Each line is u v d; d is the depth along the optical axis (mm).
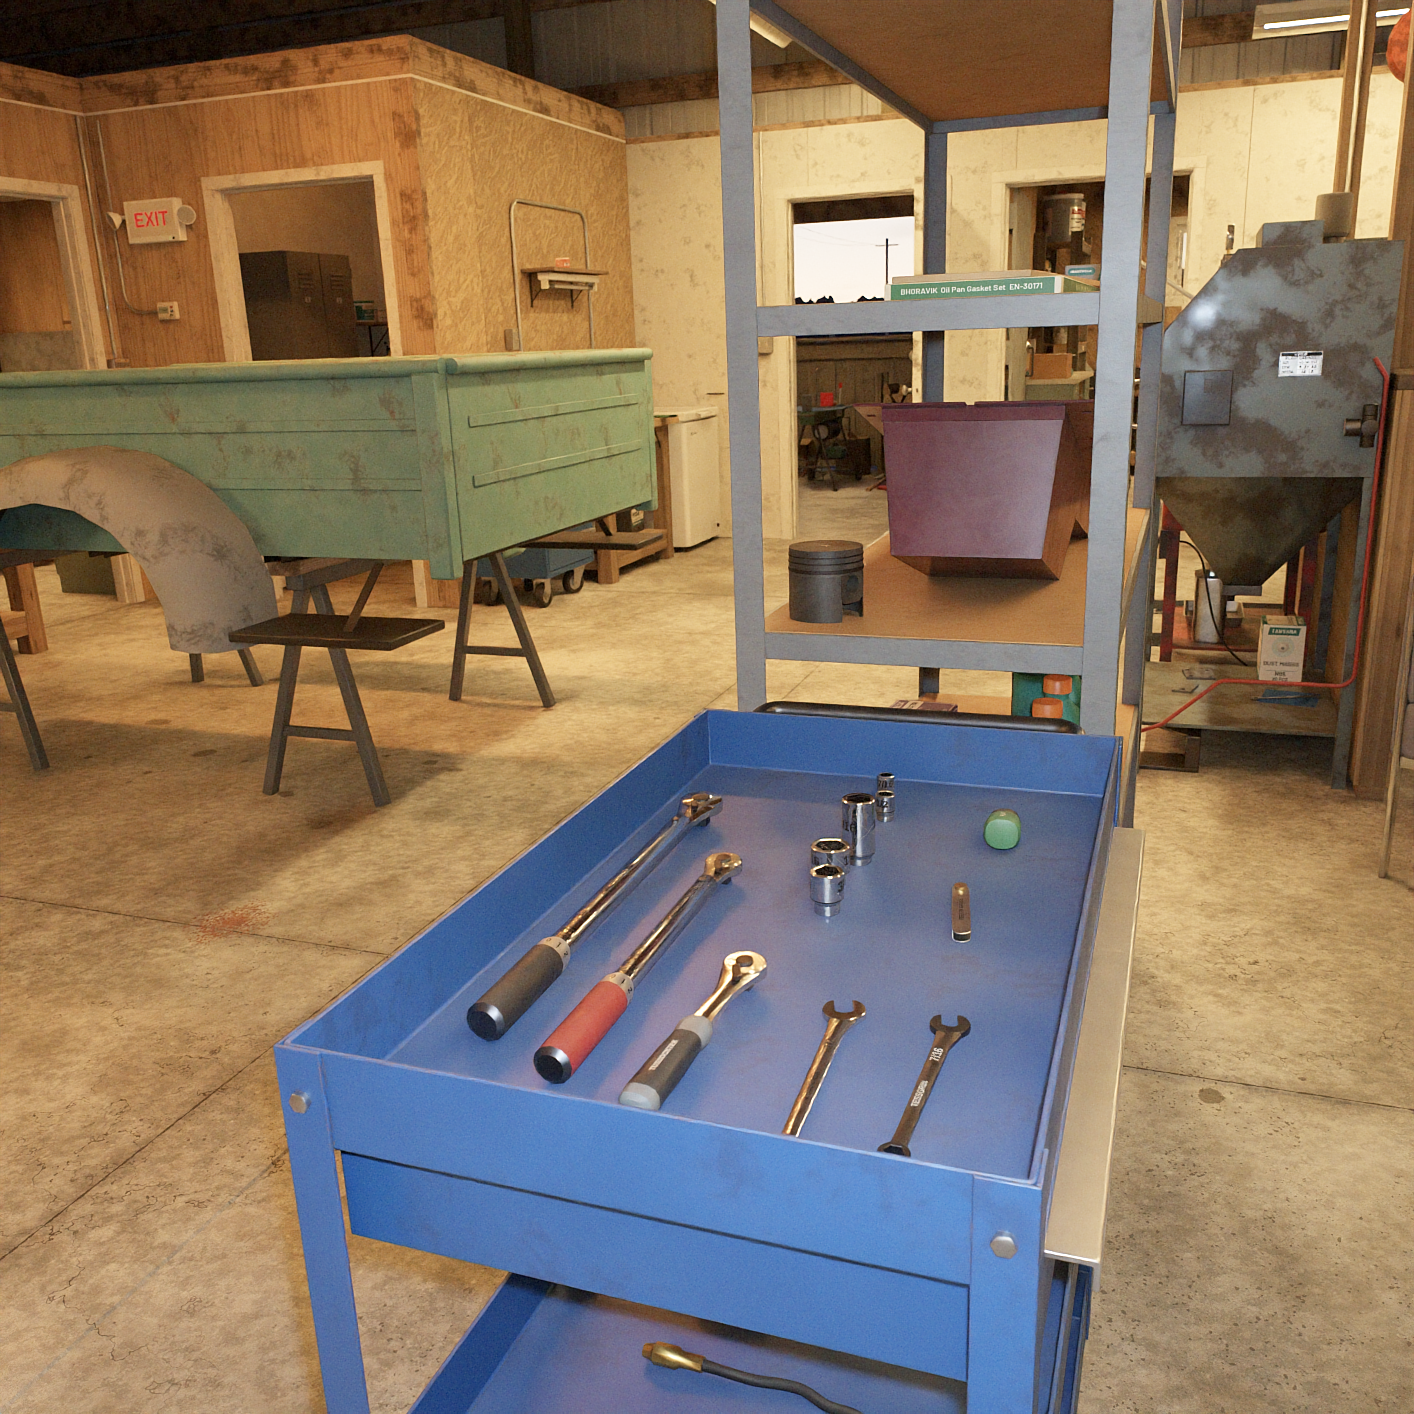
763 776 1428
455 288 6221
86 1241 1913
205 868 3292
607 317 7841
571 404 3774
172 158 6302
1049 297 1344
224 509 3462
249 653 5059
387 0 8204
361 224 8573
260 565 3473
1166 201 2338
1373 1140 2037
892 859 1190
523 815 3580
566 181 7227
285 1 8445
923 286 1466
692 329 8108
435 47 5931
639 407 4252
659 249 8040
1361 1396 1556
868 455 11838
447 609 6440
